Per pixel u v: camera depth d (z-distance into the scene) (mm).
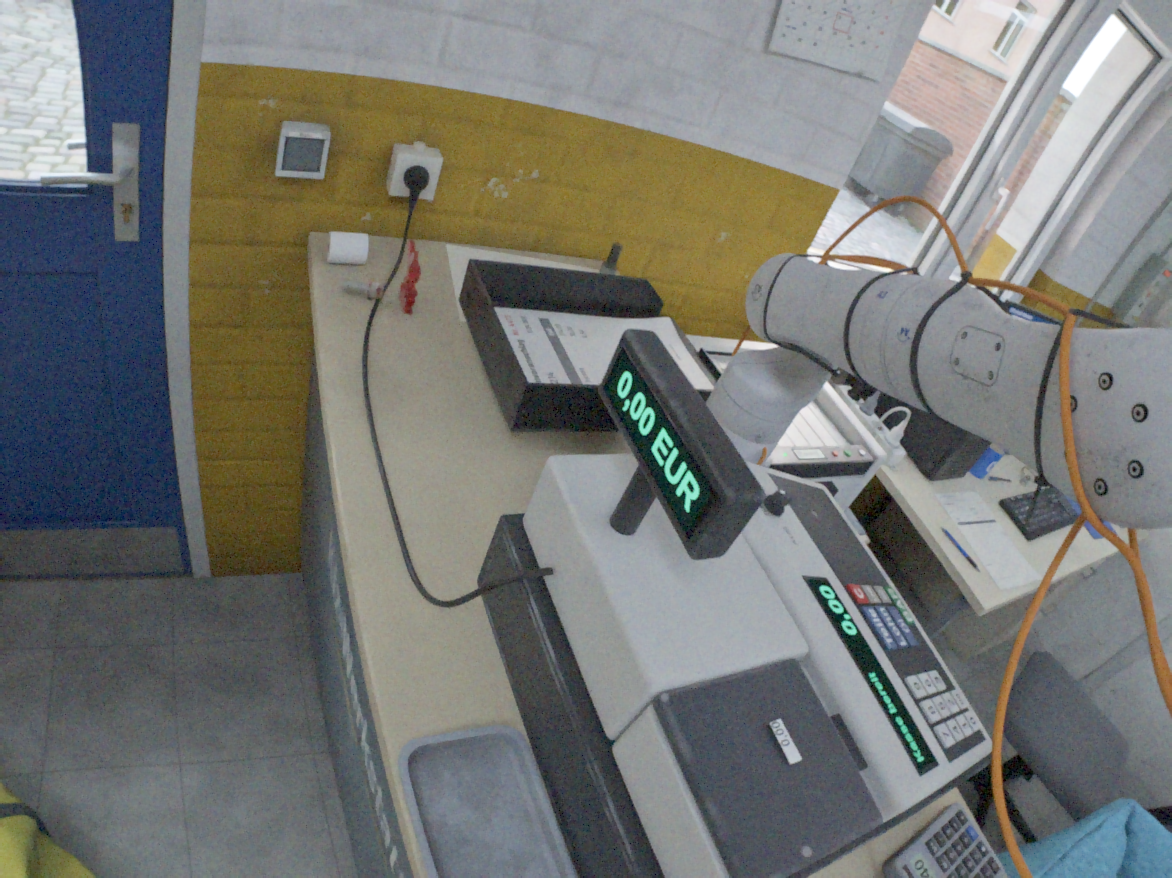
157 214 895
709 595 462
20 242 818
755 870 317
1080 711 1458
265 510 1434
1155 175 1674
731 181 1234
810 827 346
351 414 748
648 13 936
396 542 640
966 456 1471
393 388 804
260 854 1105
